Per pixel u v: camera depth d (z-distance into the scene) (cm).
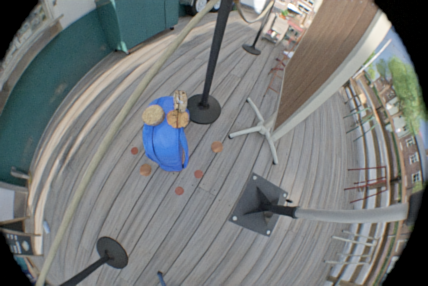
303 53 41.2
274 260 70.5
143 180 79.8
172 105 50.3
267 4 271.2
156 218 73.3
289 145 104.4
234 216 79.7
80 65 82.6
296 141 107.3
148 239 67.3
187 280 59.6
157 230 70.6
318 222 84.5
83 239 53.7
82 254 47.2
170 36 136.7
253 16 245.1
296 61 49.9
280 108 53.6
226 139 97.0
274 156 93.2
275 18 118.4
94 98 92.7
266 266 68.3
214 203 81.8
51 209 50.8
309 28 35.5
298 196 90.7
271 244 75.5
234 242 74.4
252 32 178.9
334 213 27.5
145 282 53.0
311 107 28.2
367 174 96.5
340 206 93.1
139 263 59.1
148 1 67.6
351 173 112.2
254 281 62.6
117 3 44.4
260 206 82.1
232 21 189.0
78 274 17.3
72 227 54.0
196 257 67.7
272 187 89.4
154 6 79.7
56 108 78.0
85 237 55.1
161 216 74.2
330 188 98.1
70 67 70.4
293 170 97.4
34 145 55.6
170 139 47.2
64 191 62.2
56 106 76.9
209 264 66.6
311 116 123.8
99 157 24.0
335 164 109.4
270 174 93.4
